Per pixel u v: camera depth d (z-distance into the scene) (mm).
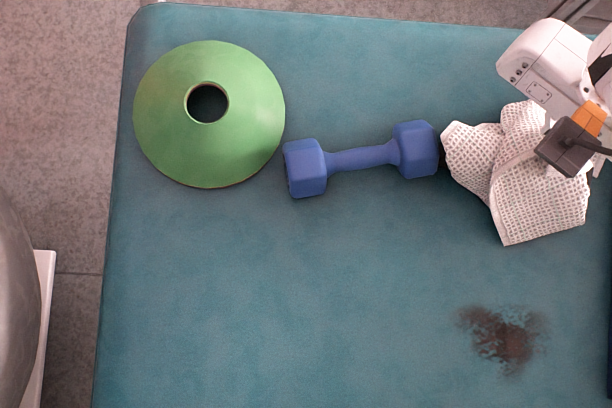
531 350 886
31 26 1412
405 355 873
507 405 874
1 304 870
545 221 874
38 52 1405
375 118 919
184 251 871
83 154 1379
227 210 884
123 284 866
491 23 1495
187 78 850
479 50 952
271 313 867
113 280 871
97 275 1343
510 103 923
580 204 847
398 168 885
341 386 861
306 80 921
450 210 908
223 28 929
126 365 849
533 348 887
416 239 898
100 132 1389
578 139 604
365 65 933
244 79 866
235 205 886
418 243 897
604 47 615
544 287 902
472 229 906
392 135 885
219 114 904
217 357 853
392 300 883
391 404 863
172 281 865
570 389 883
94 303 1334
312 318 871
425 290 889
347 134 912
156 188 885
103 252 1351
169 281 865
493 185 829
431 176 913
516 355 883
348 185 902
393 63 937
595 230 920
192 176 864
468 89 938
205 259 871
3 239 909
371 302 880
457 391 872
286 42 931
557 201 850
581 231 918
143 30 923
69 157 1376
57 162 1372
